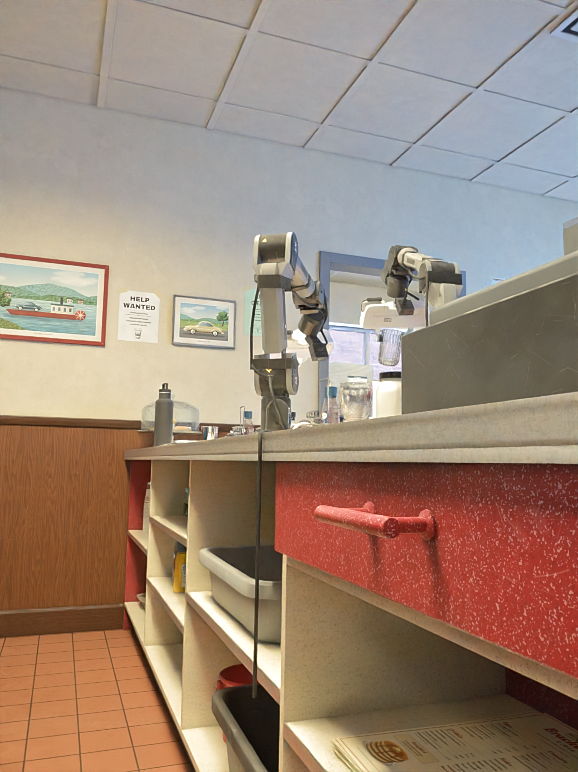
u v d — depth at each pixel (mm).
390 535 548
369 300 1804
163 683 2054
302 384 3715
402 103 3388
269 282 1288
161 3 2678
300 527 894
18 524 3118
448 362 638
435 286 1447
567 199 4565
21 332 3202
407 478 626
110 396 3332
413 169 4142
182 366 3481
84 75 3175
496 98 3312
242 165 3728
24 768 1757
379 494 679
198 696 1725
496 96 3295
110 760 1812
